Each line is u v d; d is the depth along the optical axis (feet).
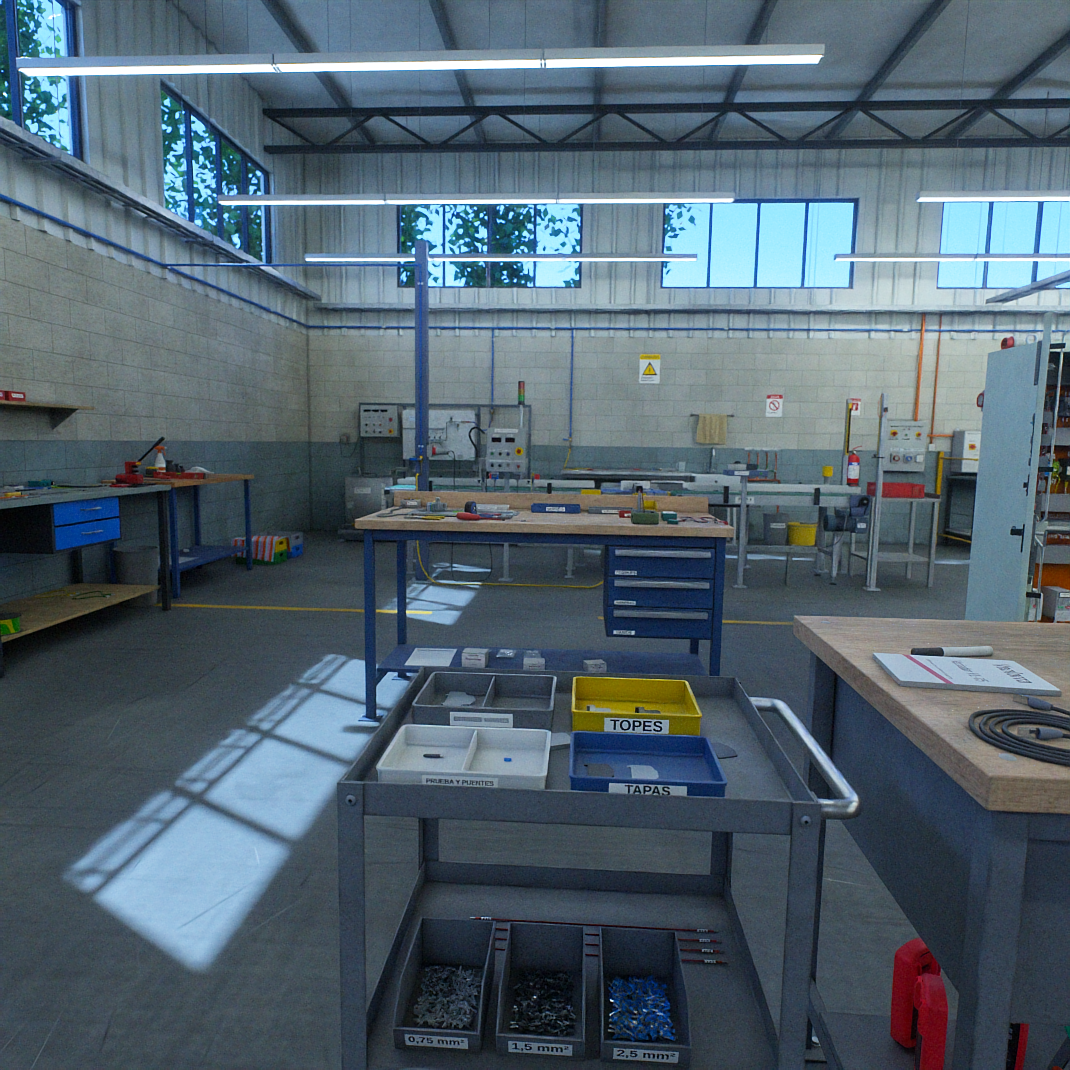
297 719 11.080
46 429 17.052
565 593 20.637
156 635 15.634
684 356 31.926
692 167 31.011
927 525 32.094
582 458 32.718
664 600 10.592
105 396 19.127
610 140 31.096
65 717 11.019
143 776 9.147
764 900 6.845
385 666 11.655
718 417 31.862
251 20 22.614
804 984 2.754
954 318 30.950
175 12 21.927
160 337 21.541
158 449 21.115
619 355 32.098
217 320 24.851
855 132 29.999
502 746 3.379
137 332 20.430
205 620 16.977
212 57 13.906
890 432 31.236
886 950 6.189
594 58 13.485
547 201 21.465
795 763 9.810
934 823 3.475
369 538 10.800
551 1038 3.066
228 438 25.813
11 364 15.966
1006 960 2.795
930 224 30.670
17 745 10.001
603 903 4.175
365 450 33.303
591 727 3.524
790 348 31.604
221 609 18.087
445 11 21.983
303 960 5.965
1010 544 11.238
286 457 30.906
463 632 16.264
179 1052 5.055
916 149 30.371
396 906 6.674
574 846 7.711
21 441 16.301
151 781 9.018
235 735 10.449
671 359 31.976
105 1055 5.022
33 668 13.303
